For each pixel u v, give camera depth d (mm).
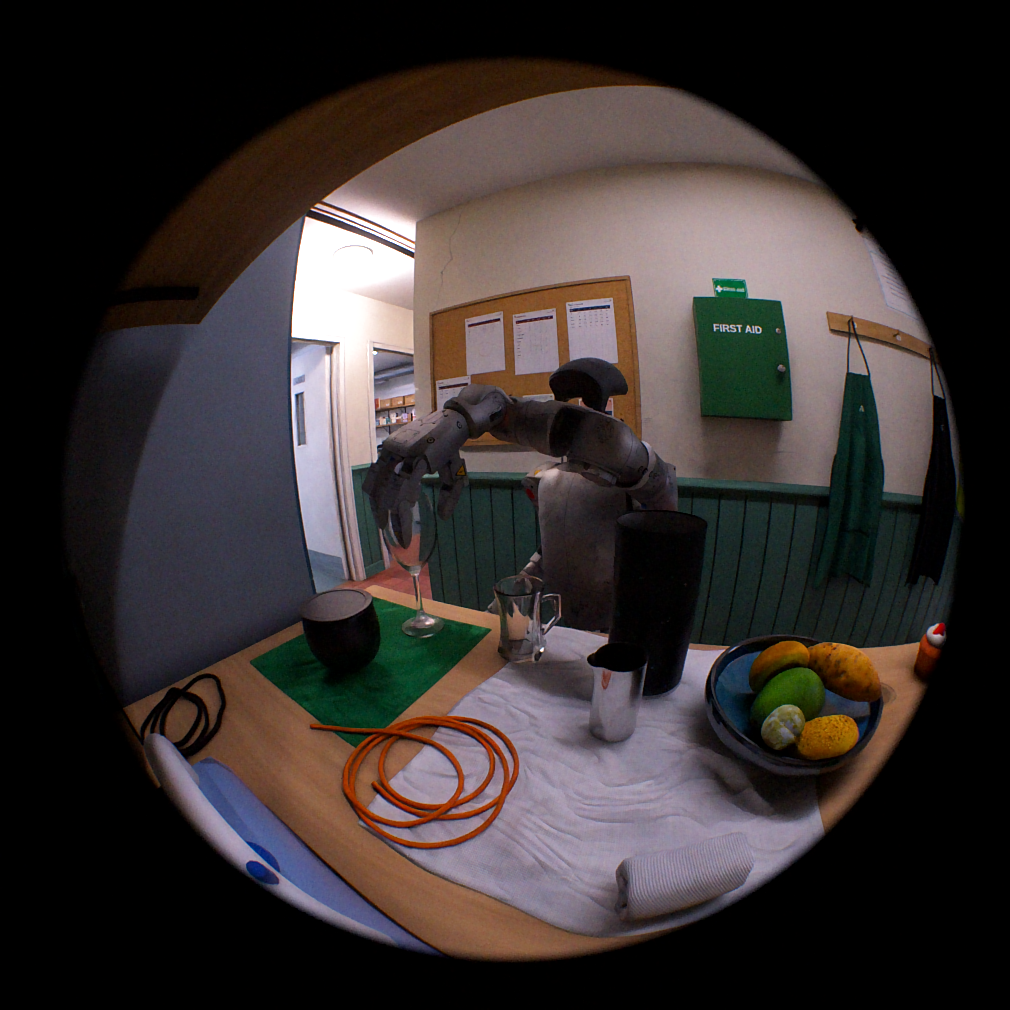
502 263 1500
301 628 526
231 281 253
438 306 1703
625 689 283
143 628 292
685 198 1045
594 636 505
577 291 1375
